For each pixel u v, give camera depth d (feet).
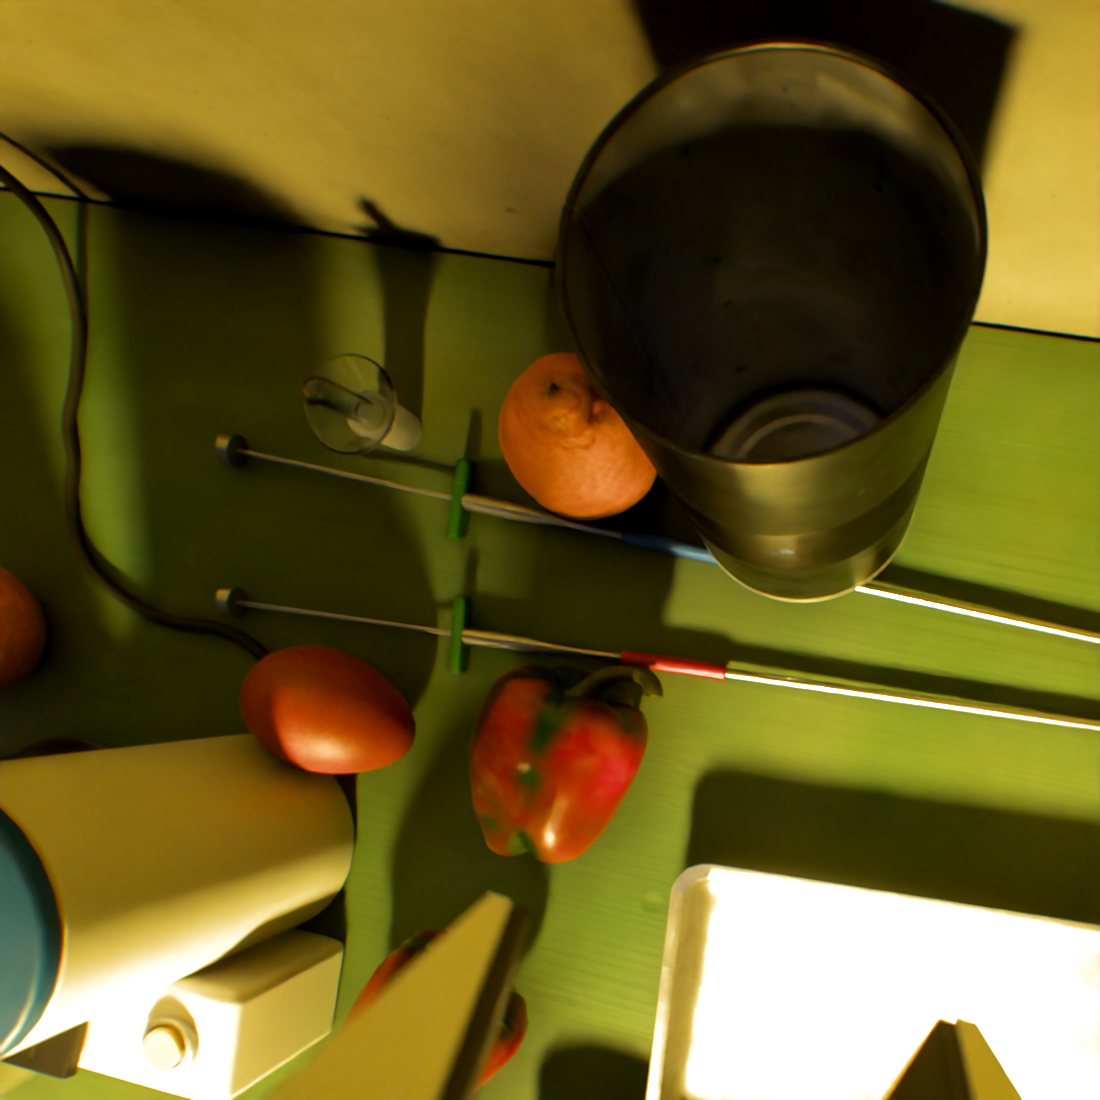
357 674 1.367
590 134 0.998
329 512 1.486
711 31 0.788
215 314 1.487
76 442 1.537
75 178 1.429
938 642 1.353
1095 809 1.339
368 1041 0.217
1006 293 1.198
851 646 1.373
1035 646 1.331
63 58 1.054
